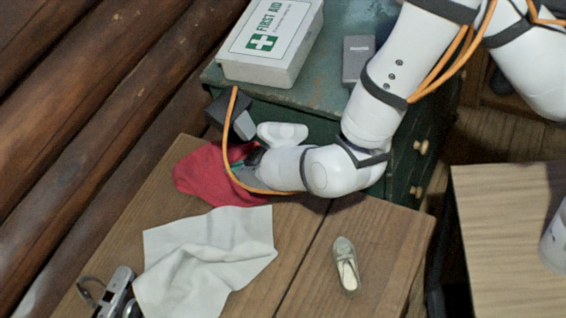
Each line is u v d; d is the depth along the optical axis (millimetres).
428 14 482
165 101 1087
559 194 964
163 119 1133
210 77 1073
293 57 980
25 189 813
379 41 1067
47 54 805
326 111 971
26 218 841
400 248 874
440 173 1957
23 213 841
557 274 868
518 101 2004
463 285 1526
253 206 970
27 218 842
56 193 878
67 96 818
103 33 869
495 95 2039
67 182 893
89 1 814
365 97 583
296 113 1045
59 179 886
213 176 1006
